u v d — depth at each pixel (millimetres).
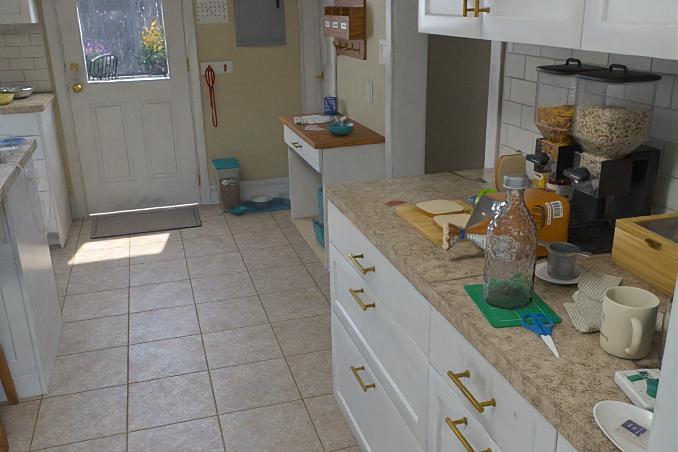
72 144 4520
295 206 4142
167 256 3951
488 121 2248
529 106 2014
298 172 4073
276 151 4977
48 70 4333
